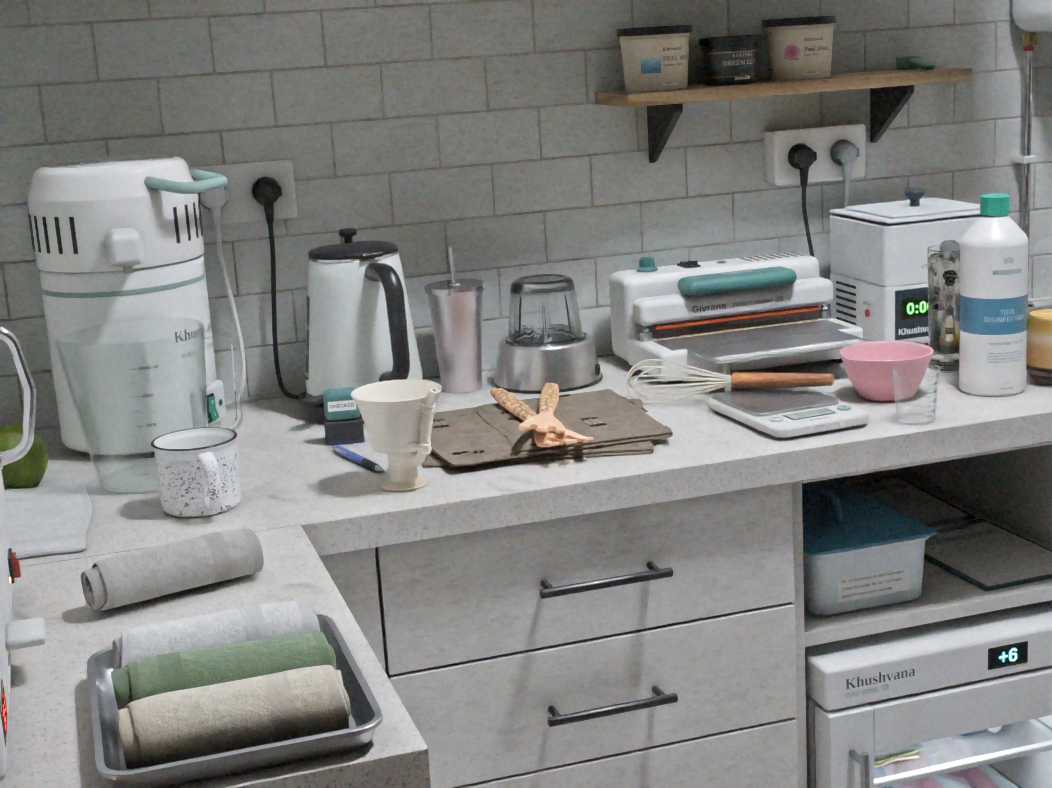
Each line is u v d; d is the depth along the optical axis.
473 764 1.738
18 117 1.985
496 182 2.198
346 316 1.971
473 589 1.694
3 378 2.046
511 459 1.775
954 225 2.179
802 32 2.173
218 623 1.205
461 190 2.185
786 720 1.860
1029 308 2.443
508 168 2.199
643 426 1.834
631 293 2.169
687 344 2.108
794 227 2.358
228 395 2.143
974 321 1.925
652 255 2.295
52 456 1.920
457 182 2.180
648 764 1.809
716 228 2.318
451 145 2.167
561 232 2.244
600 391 2.016
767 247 2.351
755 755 1.852
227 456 1.642
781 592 1.816
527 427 1.745
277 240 2.119
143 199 1.814
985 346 1.923
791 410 1.855
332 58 2.091
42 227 1.830
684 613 1.782
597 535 1.726
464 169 2.180
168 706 1.060
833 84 2.180
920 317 2.192
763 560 1.799
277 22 2.059
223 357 2.130
